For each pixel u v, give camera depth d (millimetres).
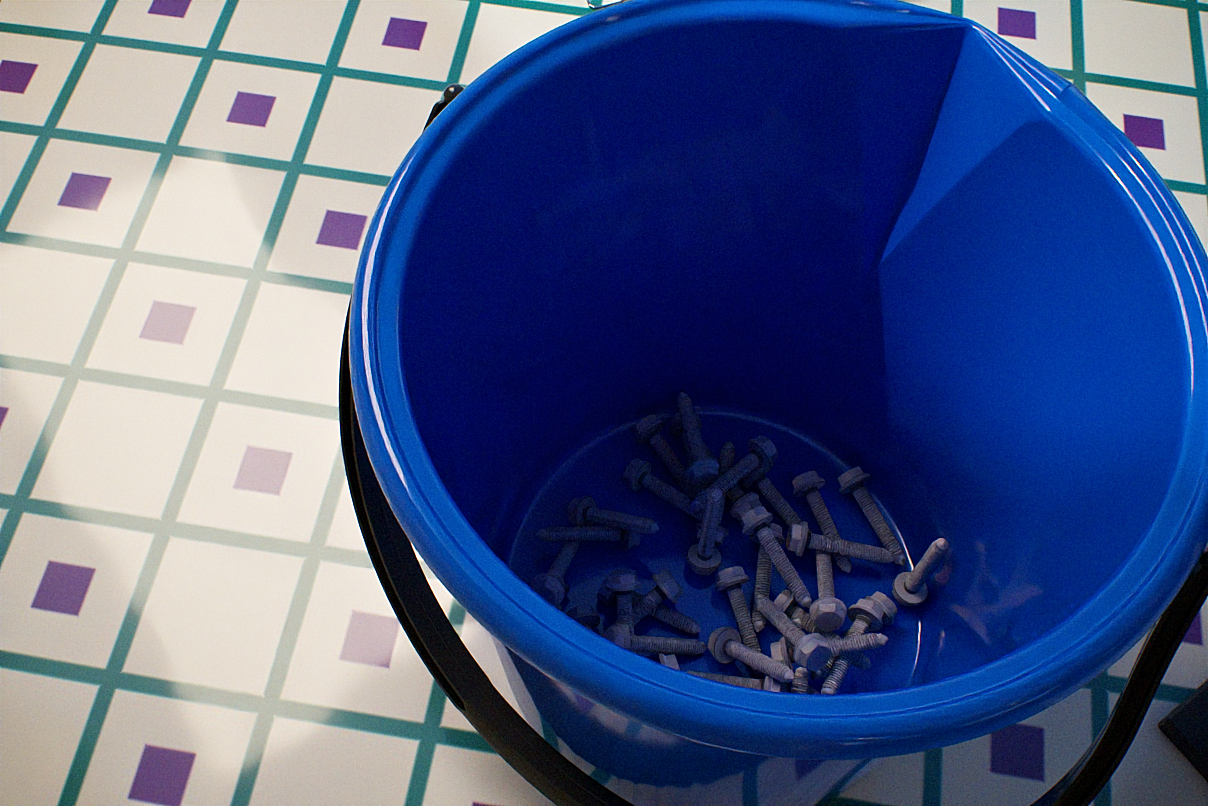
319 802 562
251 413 658
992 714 316
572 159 467
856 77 454
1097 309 428
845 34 440
